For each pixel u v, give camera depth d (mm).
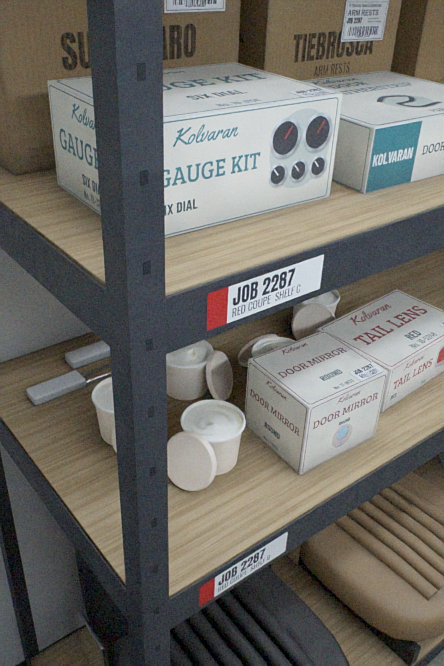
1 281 1132
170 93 693
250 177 699
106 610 1433
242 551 860
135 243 520
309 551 1751
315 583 1854
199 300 597
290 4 985
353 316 1202
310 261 670
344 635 1721
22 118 785
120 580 822
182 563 839
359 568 1675
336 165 822
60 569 1567
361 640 1711
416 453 1060
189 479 934
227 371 1133
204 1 873
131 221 508
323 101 711
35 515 1435
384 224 727
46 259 670
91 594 1408
